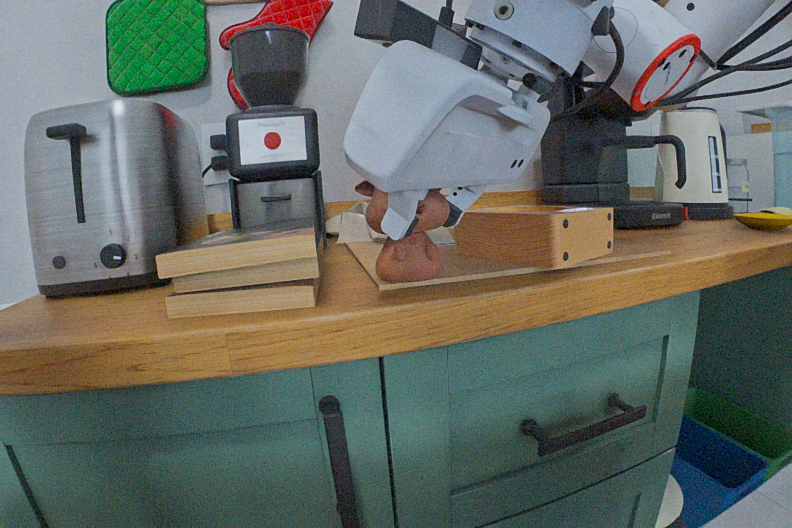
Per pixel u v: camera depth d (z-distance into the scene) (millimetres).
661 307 368
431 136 201
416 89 184
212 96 679
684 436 848
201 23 618
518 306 287
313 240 256
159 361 225
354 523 268
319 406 283
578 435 314
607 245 365
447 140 217
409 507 321
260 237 260
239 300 264
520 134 297
